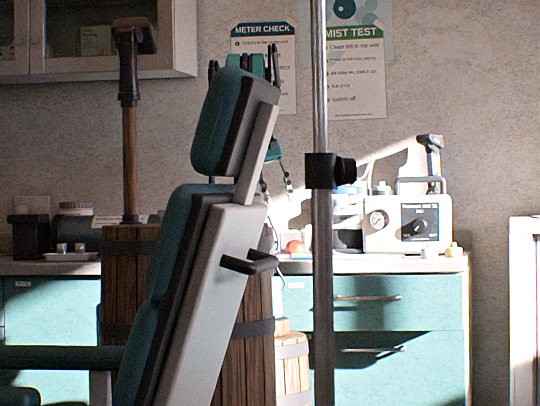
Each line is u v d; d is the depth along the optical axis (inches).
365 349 151.48
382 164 175.13
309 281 148.89
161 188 180.05
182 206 88.96
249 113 94.84
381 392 152.70
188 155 179.37
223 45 178.35
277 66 148.29
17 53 169.94
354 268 152.20
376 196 160.95
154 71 169.23
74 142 181.95
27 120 183.02
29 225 166.30
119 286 117.25
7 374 160.08
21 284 159.55
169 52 166.65
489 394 173.28
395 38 174.58
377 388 152.77
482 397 173.43
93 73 169.99
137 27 127.19
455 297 146.26
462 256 156.66
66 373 158.84
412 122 174.40
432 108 173.94
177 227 89.06
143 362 89.75
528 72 171.80
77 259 161.19
